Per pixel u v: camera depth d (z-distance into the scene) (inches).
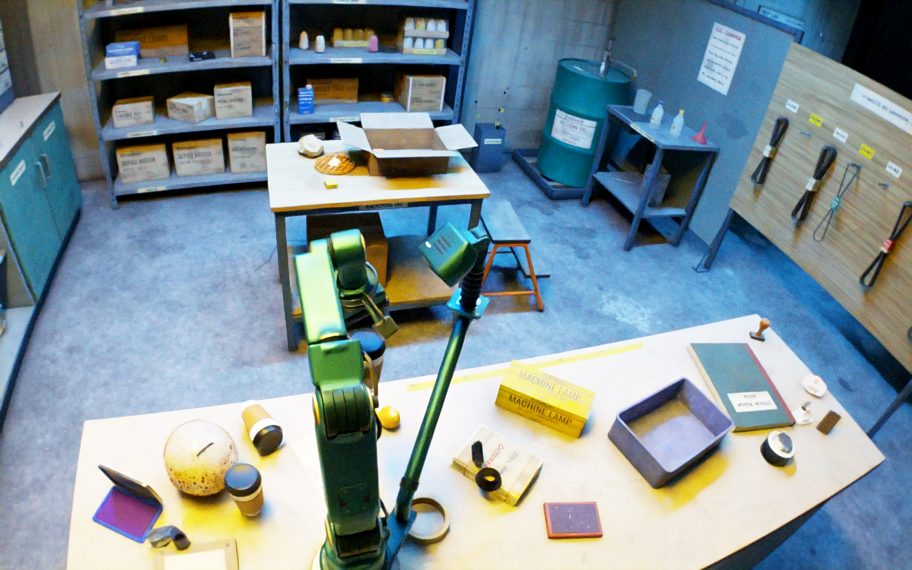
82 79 117.19
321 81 133.81
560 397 43.78
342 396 21.72
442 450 41.57
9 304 85.00
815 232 101.51
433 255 31.75
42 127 92.31
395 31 140.75
